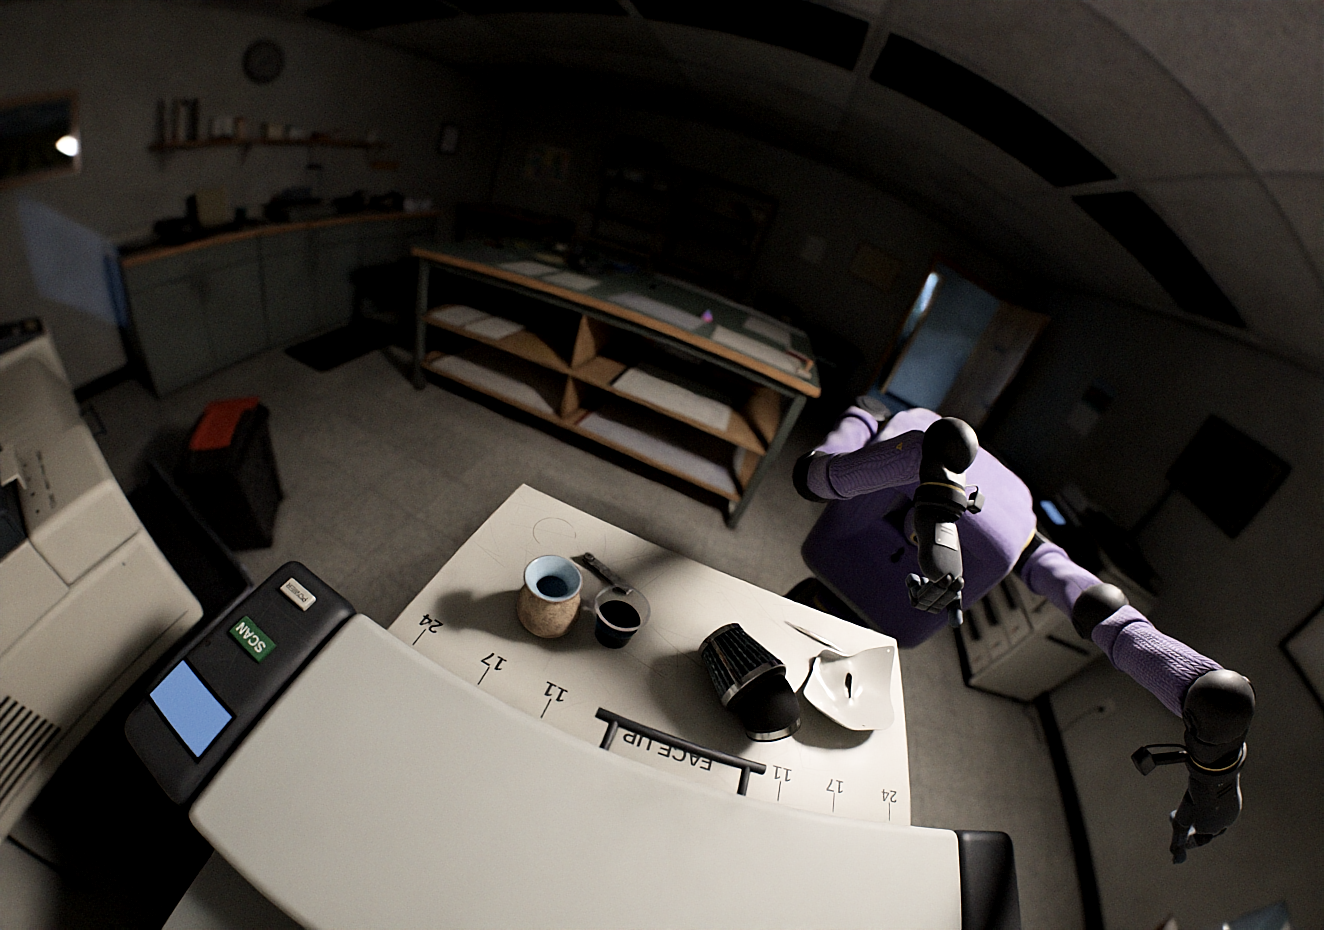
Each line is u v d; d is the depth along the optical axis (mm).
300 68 1310
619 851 230
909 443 459
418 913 146
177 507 686
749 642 455
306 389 1870
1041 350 2813
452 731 262
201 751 147
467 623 424
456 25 1526
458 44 1885
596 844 230
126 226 855
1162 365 1475
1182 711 169
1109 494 1763
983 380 3468
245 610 248
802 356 1926
